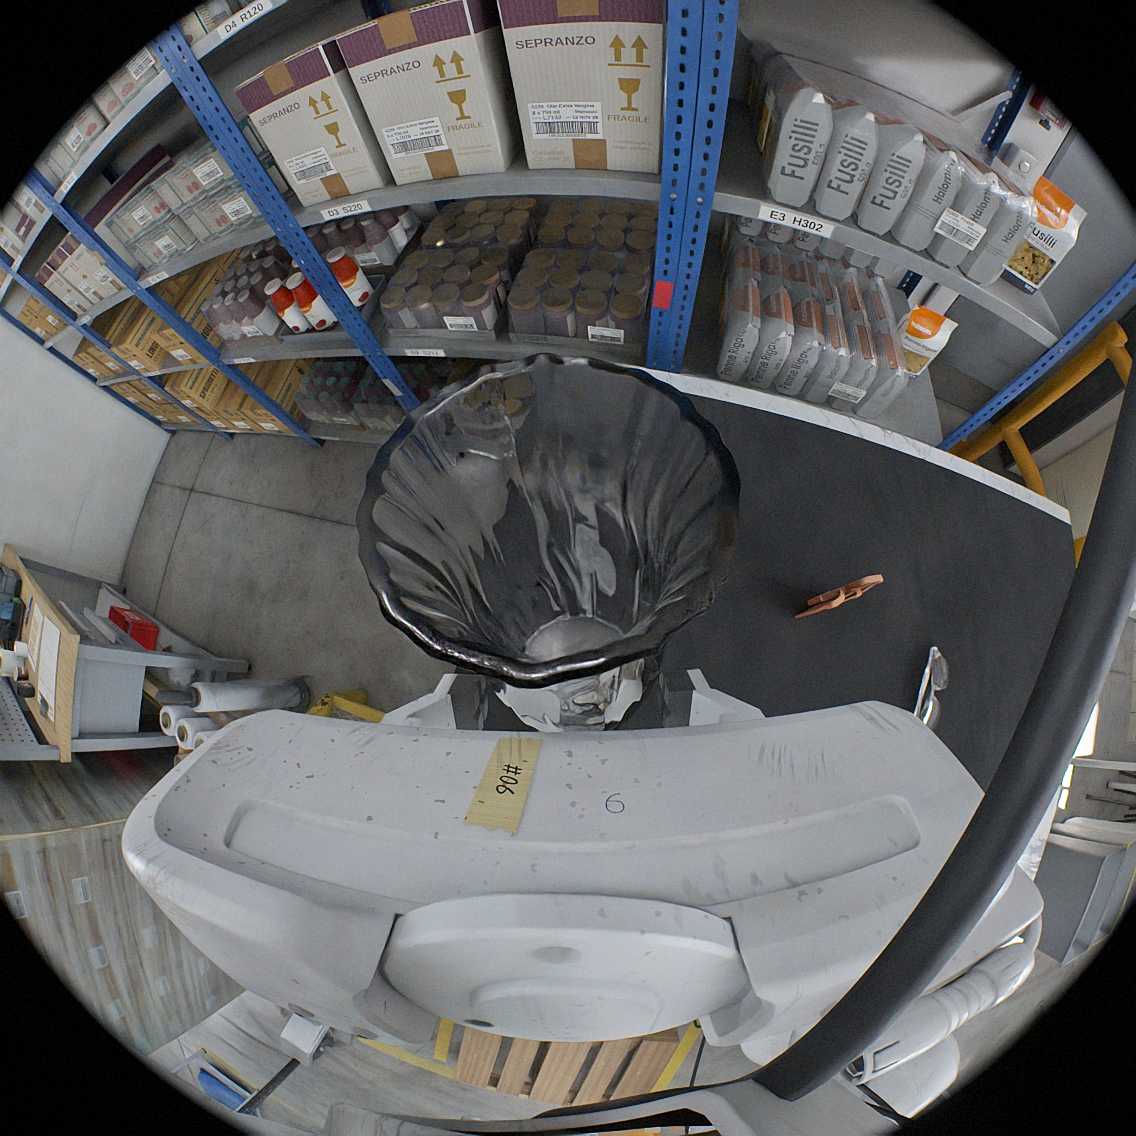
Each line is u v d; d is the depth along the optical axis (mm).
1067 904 445
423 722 118
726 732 96
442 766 87
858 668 518
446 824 70
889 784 67
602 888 58
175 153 619
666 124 341
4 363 640
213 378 1433
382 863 61
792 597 554
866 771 73
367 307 954
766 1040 206
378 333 973
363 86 307
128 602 1439
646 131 378
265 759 82
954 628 510
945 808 55
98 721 753
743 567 572
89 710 722
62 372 1030
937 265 378
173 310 812
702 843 66
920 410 785
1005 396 530
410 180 490
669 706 135
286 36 363
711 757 88
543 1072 831
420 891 56
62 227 627
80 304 678
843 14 241
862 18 228
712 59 236
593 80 312
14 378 732
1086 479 943
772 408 632
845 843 58
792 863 57
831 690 515
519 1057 864
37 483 1035
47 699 593
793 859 58
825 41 328
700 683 137
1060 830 789
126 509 1704
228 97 494
